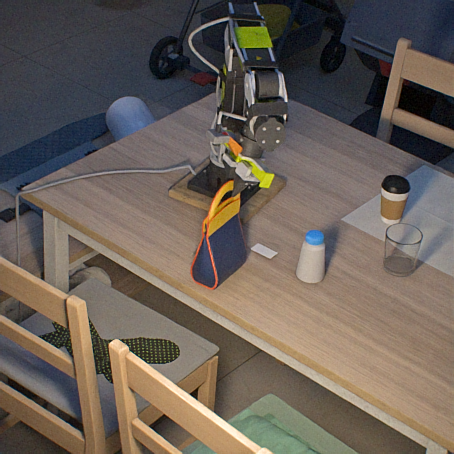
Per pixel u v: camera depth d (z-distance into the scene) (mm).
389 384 2554
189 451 2767
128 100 3710
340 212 3041
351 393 2630
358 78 5157
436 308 2763
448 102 4519
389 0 4433
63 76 5026
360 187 3135
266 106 2577
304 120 3383
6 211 3446
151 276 2916
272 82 2595
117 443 2862
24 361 2969
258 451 2214
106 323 3095
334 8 4963
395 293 2797
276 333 2662
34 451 3370
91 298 3175
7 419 3183
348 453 2790
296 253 2896
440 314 2747
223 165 2993
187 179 3084
